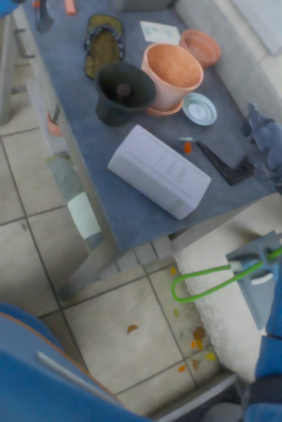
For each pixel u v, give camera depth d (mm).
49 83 863
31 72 1808
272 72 936
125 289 1567
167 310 1595
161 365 1492
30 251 1486
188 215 796
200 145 870
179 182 723
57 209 1593
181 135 872
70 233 1574
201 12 978
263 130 615
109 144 793
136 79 735
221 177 867
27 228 1516
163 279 1636
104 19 914
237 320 1393
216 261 1418
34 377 135
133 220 747
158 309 1583
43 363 239
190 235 1319
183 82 844
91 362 1403
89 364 1397
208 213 816
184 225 784
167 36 989
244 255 1099
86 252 1568
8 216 1504
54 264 1501
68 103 797
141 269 1625
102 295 1524
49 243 1526
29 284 1435
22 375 133
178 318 1598
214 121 896
